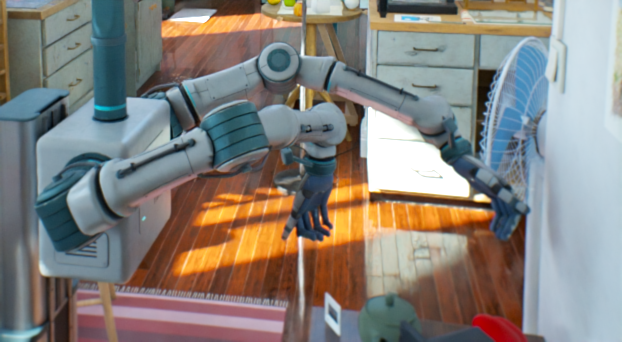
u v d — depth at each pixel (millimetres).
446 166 3619
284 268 3168
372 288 3037
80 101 4240
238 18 8006
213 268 3166
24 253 1409
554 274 1460
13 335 1423
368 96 1587
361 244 3365
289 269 3161
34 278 1424
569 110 1363
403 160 3647
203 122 1165
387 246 3353
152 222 1443
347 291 3013
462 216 3642
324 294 2991
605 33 1182
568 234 1367
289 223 1497
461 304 2950
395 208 3706
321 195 1510
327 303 1447
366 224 3543
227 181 3987
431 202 3732
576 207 1320
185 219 3580
